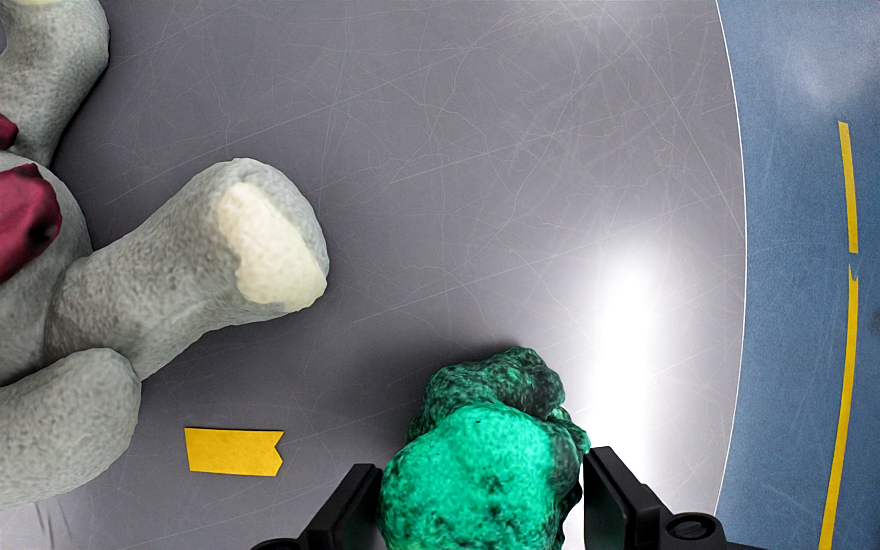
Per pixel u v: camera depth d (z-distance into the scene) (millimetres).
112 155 170
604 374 165
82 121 171
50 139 155
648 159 170
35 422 94
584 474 107
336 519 82
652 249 168
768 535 980
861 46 1066
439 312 166
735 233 168
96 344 121
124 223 168
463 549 89
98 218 168
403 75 171
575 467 96
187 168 169
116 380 110
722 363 165
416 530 88
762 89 1051
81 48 144
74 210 142
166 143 170
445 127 170
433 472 92
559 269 167
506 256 168
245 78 171
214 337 166
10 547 159
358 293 167
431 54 172
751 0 1070
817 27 1068
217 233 119
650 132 170
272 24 173
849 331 1012
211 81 171
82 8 141
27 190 103
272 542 76
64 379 101
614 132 170
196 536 161
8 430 91
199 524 161
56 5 133
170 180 169
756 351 1010
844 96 1054
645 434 164
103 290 122
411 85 171
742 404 1002
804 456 993
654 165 170
